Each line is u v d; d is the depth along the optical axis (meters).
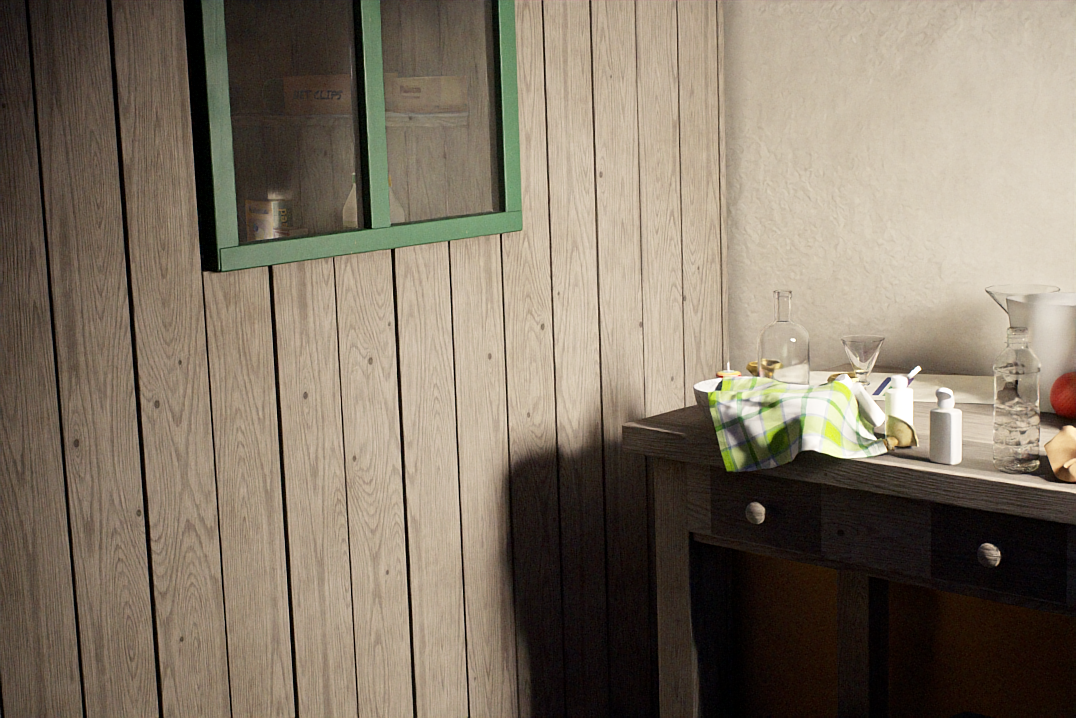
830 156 3.221
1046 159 2.936
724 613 3.470
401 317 2.748
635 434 2.726
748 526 2.634
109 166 2.333
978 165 3.022
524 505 3.002
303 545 2.640
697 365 3.333
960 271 3.075
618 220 3.118
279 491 2.600
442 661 2.885
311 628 2.666
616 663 3.226
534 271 2.969
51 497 2.311
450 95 3.494
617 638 3.222
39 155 2.258
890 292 3.177
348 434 2.691
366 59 2.631
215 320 2.485
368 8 2.625
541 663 3.072
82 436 2.339
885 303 3.188
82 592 2.361
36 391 2.281
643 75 3.137
